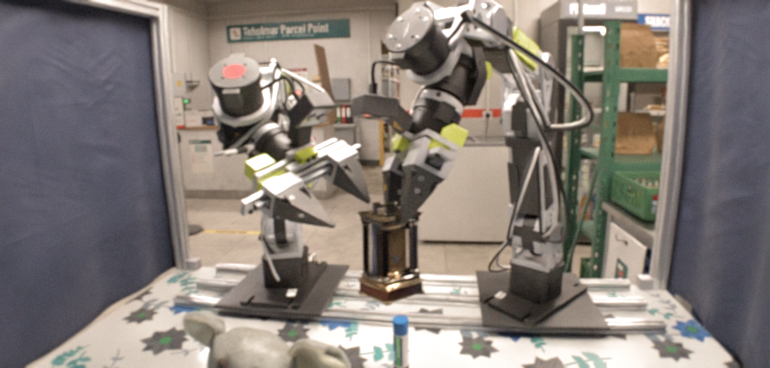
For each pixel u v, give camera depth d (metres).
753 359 0.548
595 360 0.640
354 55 6.796
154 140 0.971
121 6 0.792
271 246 0.886
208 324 0.430
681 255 0.819
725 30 0.655
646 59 1.817
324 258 3.160
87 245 0.768
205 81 6.939
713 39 0.706
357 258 3.147
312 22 6.754
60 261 0.693
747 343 0.578
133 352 0.676
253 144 0.521
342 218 4.154
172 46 5.913
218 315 0.811
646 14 3.377
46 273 0.660
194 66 6.590
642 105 3.562
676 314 0.753
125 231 0.870
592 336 0.708
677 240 0.832
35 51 0.638
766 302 0.536
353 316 0.778
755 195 0.593
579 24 1.989
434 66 0.455
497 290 0.824
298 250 0.847
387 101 0.453
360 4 6.642
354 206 4.581
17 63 0.604
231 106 0.474
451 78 0.486
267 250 0.847
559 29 3.002
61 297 0.689
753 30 0.584
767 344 0.519
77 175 0.747
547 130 0.657
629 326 0.700
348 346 0.709
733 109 0.642
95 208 0.797
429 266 2.976
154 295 0.888
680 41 0.761
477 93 0.505
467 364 0.652
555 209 0.581
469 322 0.744
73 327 0.711
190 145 4.952
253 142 0.521
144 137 0.939
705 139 0.749
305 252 0.886
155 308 0.831
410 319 0.761
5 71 0.582
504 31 0.522
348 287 0.928
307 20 6.774
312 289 0.867
